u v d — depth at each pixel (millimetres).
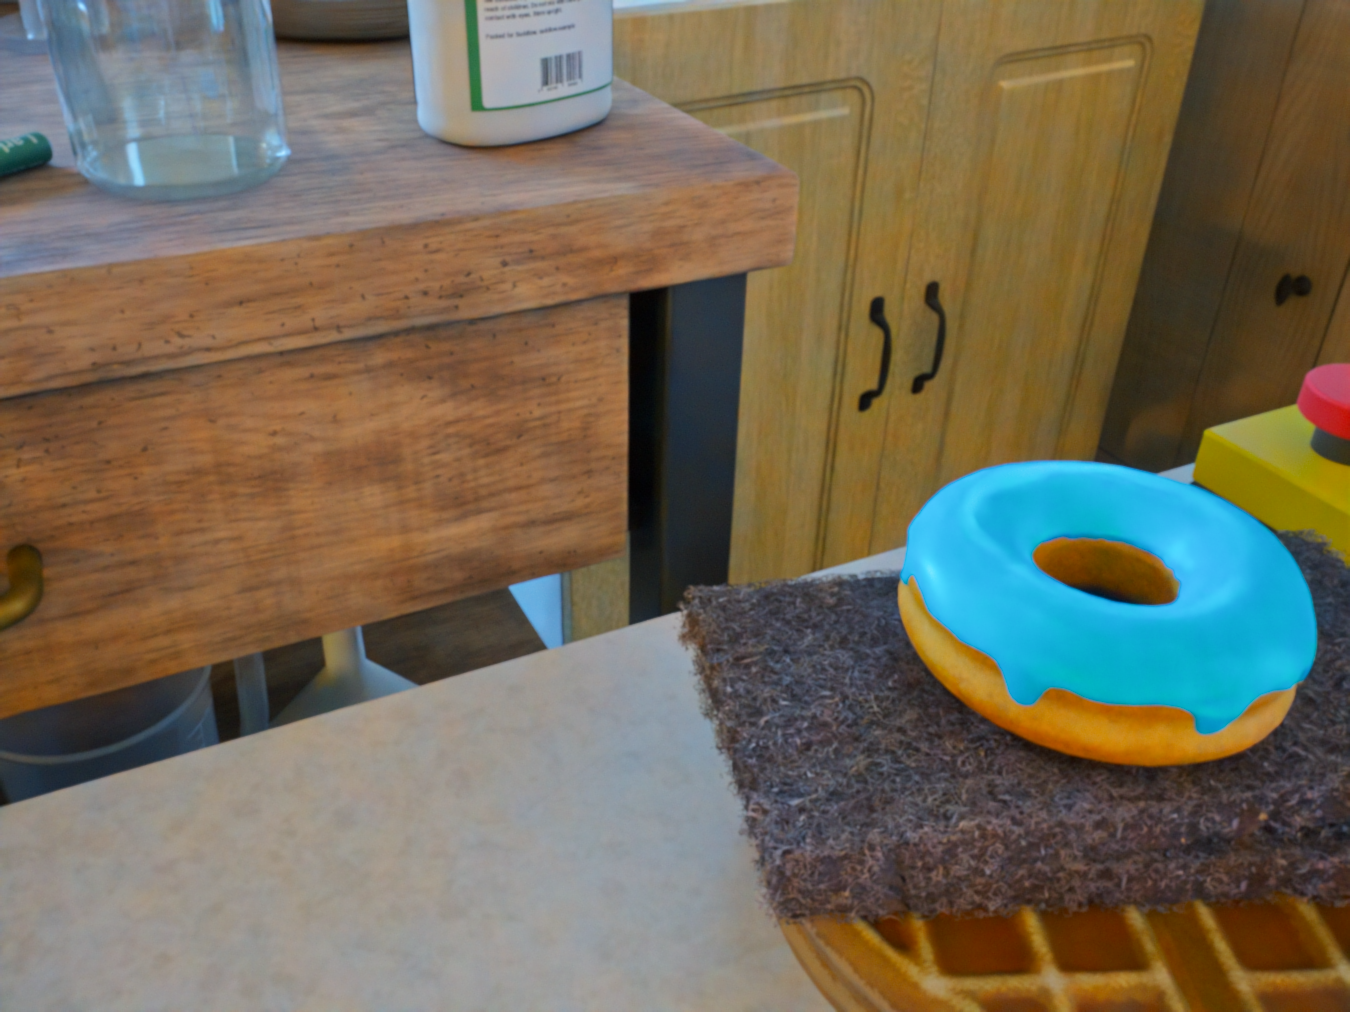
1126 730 257
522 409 447
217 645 438
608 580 1187
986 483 310
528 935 315
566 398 453
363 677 660
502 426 447
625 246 418
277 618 444
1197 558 287
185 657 434
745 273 462
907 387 1312
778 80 1027
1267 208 1442
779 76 1025
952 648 274
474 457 448
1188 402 1613
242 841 339
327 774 362
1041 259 1343
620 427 471
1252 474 430
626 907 323
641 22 928
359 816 348
